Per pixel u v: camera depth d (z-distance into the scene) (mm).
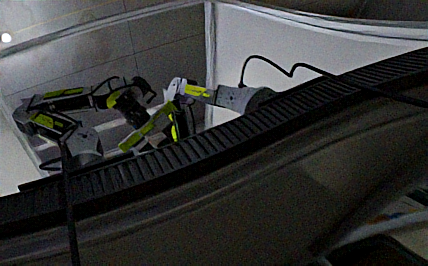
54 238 259
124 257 400
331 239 732
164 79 2589
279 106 300
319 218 652
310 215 604
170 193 282
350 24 513
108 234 252
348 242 1020
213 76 1377
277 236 628
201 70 2642
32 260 262
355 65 556
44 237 271
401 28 442
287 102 298
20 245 267
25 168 1255
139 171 274
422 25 435
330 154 405
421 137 460
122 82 633
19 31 1971
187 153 275
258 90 450
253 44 946
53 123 549
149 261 443
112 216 279
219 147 269
